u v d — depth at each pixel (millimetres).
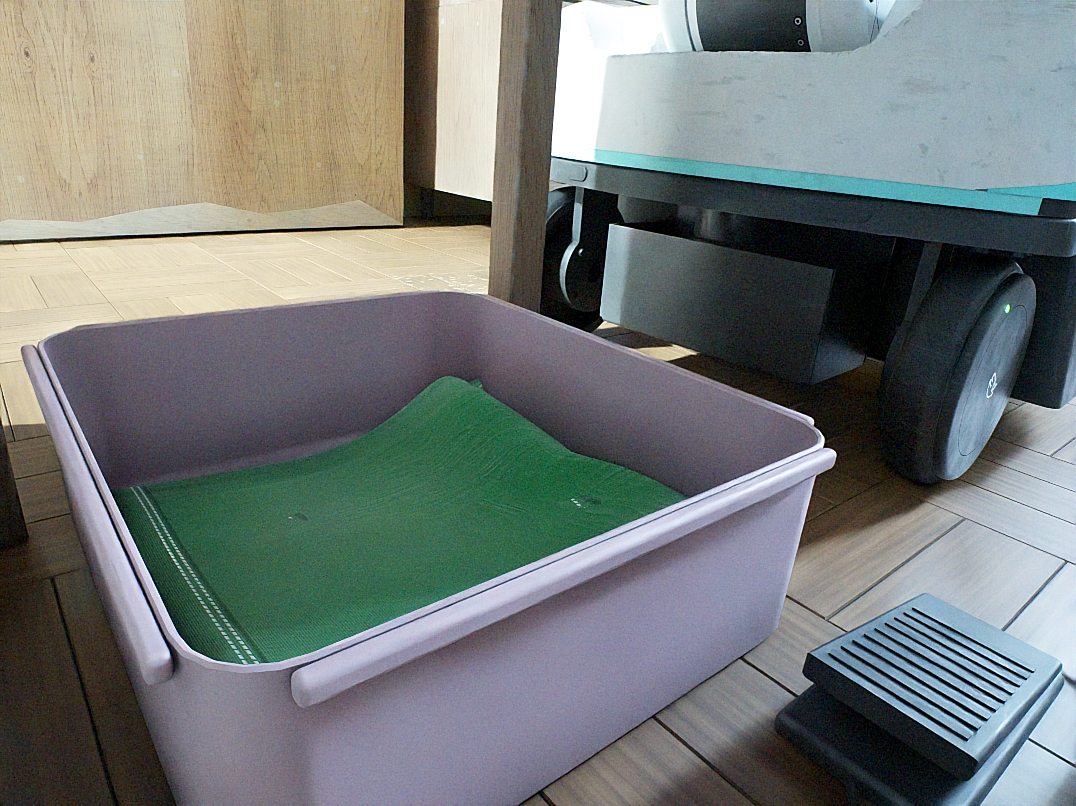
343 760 207
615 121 648
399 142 1612
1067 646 401
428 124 1685
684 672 332
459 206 1983
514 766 267
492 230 599
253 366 510
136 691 304
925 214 502
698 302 685
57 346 419
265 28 1357
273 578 369
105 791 274
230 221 1438
